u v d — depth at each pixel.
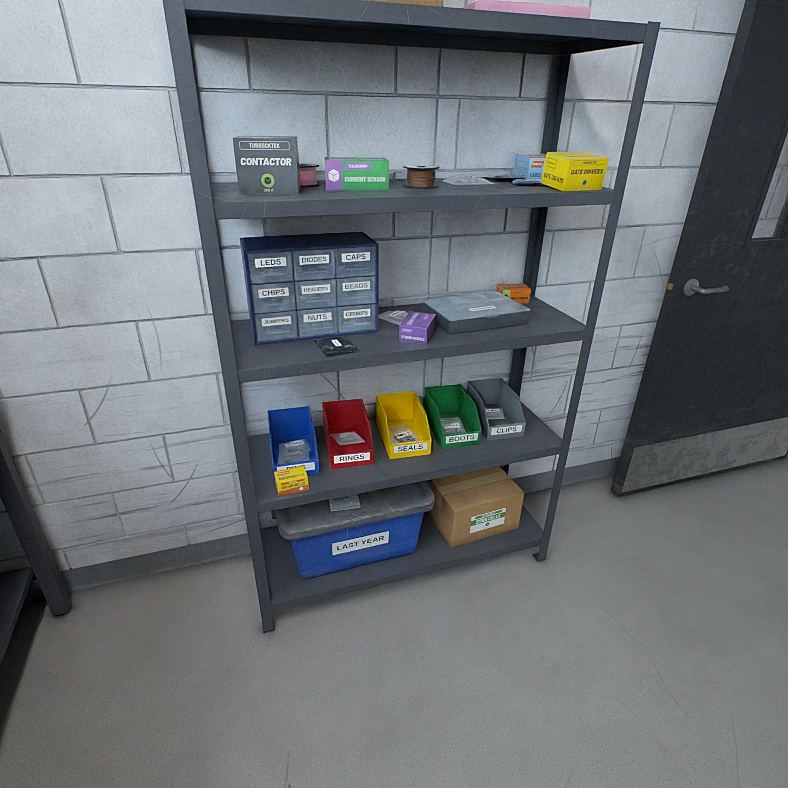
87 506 1.752
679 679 1.622
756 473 2.576
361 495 1.775
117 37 1.221
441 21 1.076
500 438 1.815
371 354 1.392
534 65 1.546
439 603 1.860
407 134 1.524
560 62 1.553
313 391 1.820
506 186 1.438
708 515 2.297
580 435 2.355
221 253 1.514
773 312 2.140
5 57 1.176
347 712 1.517
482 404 1.815
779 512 2.322
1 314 1.410
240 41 1.298
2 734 1.448
